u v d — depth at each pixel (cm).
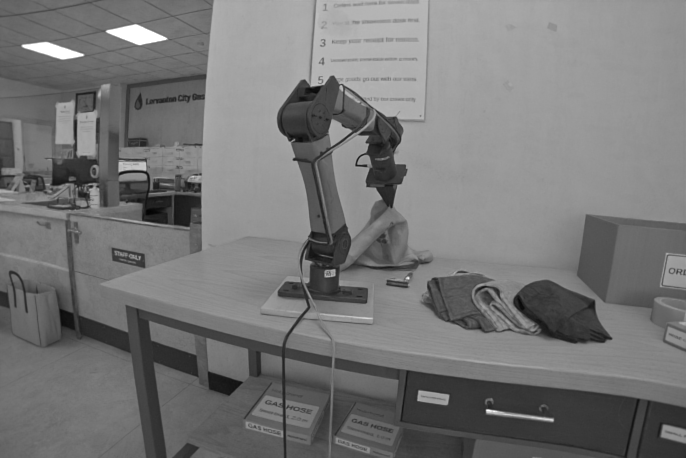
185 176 599.8
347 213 130.0
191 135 635.2
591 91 102.5
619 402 49.1
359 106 74.0
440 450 101.2
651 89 97.2
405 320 67.3
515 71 108.6
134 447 115.0
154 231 158.0
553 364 50.1
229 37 135.1
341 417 117.0
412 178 122.3
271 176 136.5
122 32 387.9
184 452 94.7
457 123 116.0
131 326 76.9
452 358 53.0
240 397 123.5
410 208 123.6
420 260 114.8
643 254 73.2
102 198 207.1
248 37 132.8
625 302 75.6
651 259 72.7
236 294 75.6
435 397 57.4
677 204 98.8
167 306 67.4
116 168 209.8
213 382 156.2
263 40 131.2
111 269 170.3
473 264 112.7
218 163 142.5
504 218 115.3
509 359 52.1
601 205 105.8
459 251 120.7
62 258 184.5
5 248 201.6
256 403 115.4
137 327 76.3
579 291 86.2
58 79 604.1
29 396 135.0
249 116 136.3
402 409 61.8
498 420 54.8
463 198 118.3
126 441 117.3
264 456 95.4
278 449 98.9
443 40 113.7
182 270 89.2
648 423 48.2
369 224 111.3
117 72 571.3
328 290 72.8
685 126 95.8
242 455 94.8
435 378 57.1
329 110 63.9
